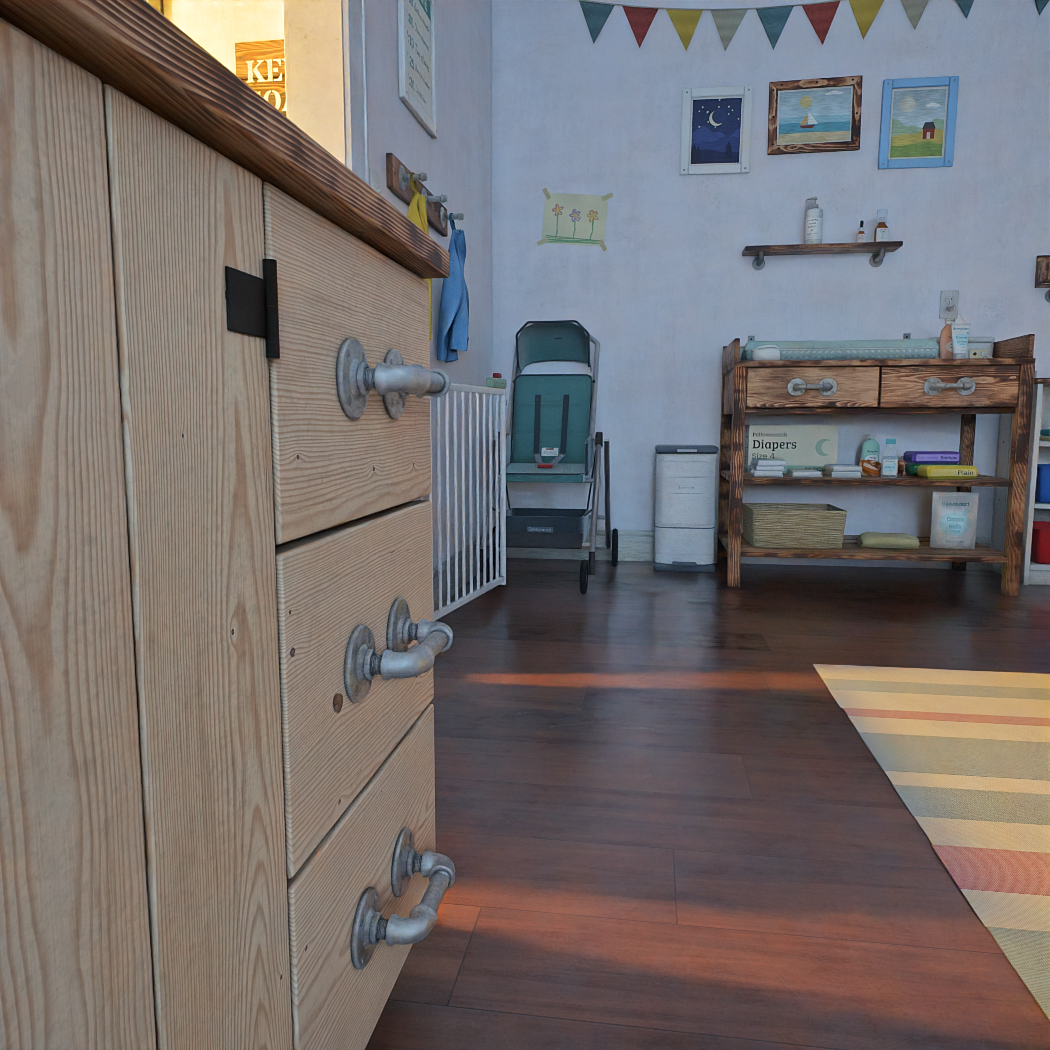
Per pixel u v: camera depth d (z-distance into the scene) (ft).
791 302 11.741
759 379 10.175
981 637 8.089
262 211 1.687
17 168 1.037
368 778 2.402
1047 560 10.667
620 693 6.422
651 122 11.743
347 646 2.203
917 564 11.899
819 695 6.379
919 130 11.207
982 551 10.468
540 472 10.502
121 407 1.263
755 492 12.125
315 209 2.004
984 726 5.706
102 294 1.202
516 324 12.366
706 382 12.047
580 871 3.888
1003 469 11.319
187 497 1.433
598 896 3.684
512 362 12.442
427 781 3.057
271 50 8.619
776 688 6.545
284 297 1.795
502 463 9.660
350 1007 2.289
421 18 8.280
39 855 1.098
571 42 11.780
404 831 2.726
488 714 5.962
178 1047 1.438
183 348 1.412
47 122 1.087
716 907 3.601
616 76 11.741
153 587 1.340
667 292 11.982
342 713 2.186
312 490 1.964
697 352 12.017
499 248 12.273
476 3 10.897
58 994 1.139
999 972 3.178
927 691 6.445
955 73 11.086
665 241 11.903
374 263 2.369
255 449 1.677
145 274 1.303
